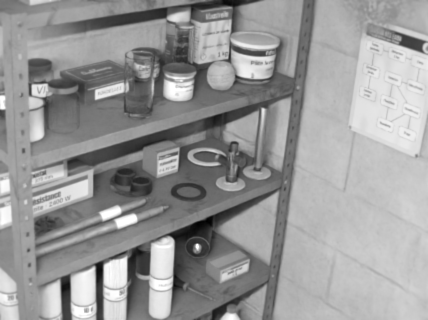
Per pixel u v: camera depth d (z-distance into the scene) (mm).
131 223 1817
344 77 1972
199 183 2058
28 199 1497
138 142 2153
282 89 1971
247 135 2322
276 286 2403
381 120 1909
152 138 2188
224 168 2156
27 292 1589
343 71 1969
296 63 2015
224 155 2214
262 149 2097
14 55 1345
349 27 1911
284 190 2179
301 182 2193
